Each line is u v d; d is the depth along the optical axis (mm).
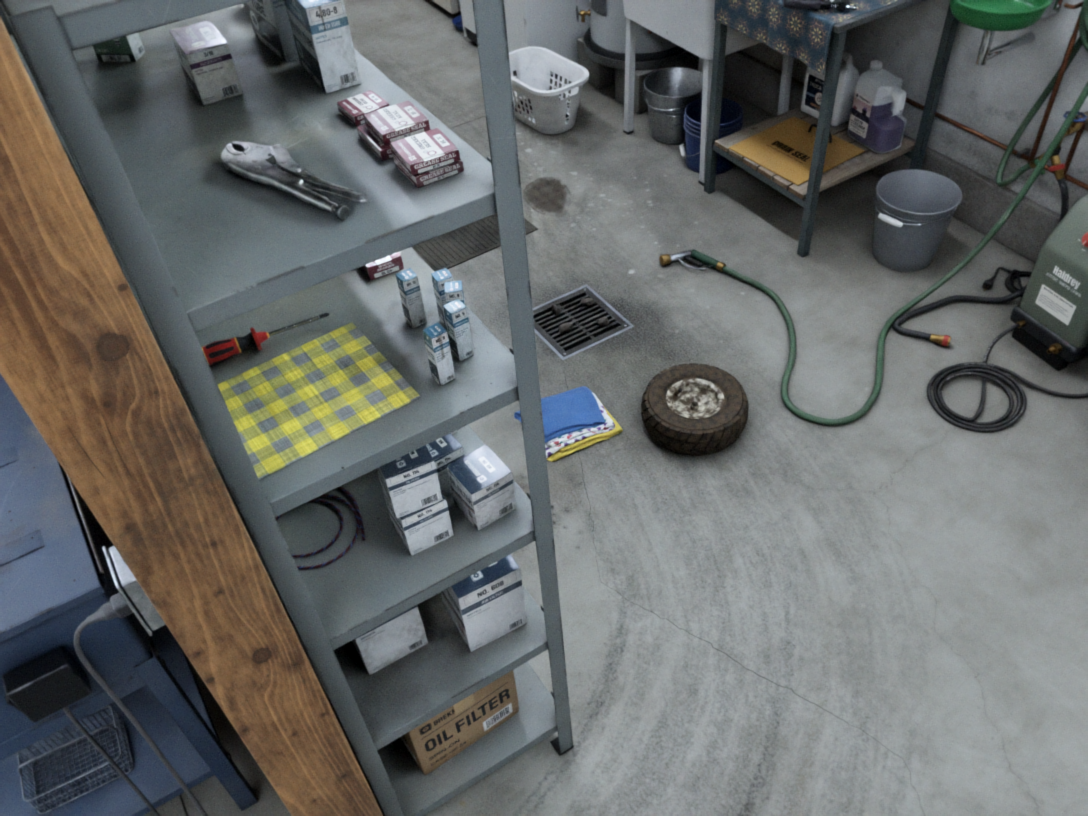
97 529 1778
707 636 2385
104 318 887
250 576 1205
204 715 2080
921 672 2281
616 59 4237
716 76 3455
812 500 2672
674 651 2361
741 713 2234
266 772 1492
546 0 4315
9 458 1720
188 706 1817
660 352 3154
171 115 1294
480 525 1578
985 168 3409
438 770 2036
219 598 1198
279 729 1441
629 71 3968
